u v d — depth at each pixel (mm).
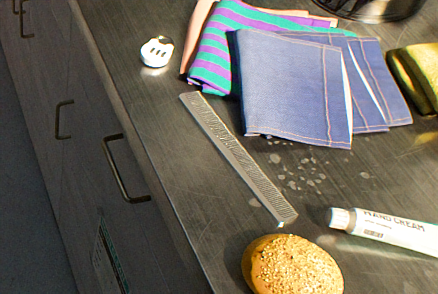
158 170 588
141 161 624
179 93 651
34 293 1472
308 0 733
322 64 640
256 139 607
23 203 1637
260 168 585
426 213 548
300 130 599
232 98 643
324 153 593
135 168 734
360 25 701
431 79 609
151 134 617
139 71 675
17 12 1309
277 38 651
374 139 600
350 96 623
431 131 603
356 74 641
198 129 618
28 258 1532
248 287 510
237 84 636
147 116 633
